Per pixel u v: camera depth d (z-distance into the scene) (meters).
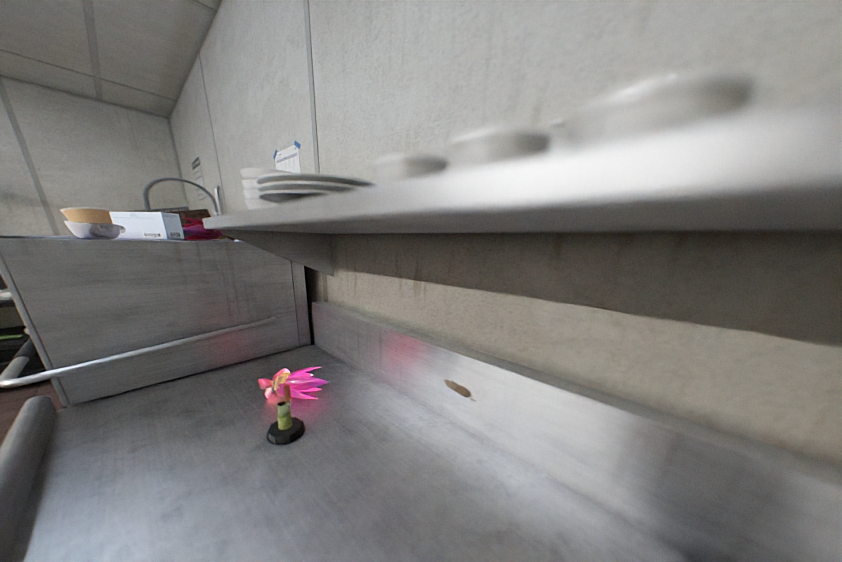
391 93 0.655
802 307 0.314
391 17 0.609
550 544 0.405
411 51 0.593
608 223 0.259
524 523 0.435
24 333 1.970
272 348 1.037
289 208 0.363
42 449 0.552
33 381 0.623
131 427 0.631
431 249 0.672
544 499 0.477
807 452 0.334
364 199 0.253
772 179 0.097
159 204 2.453
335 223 0.360
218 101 1.462
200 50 1.485
